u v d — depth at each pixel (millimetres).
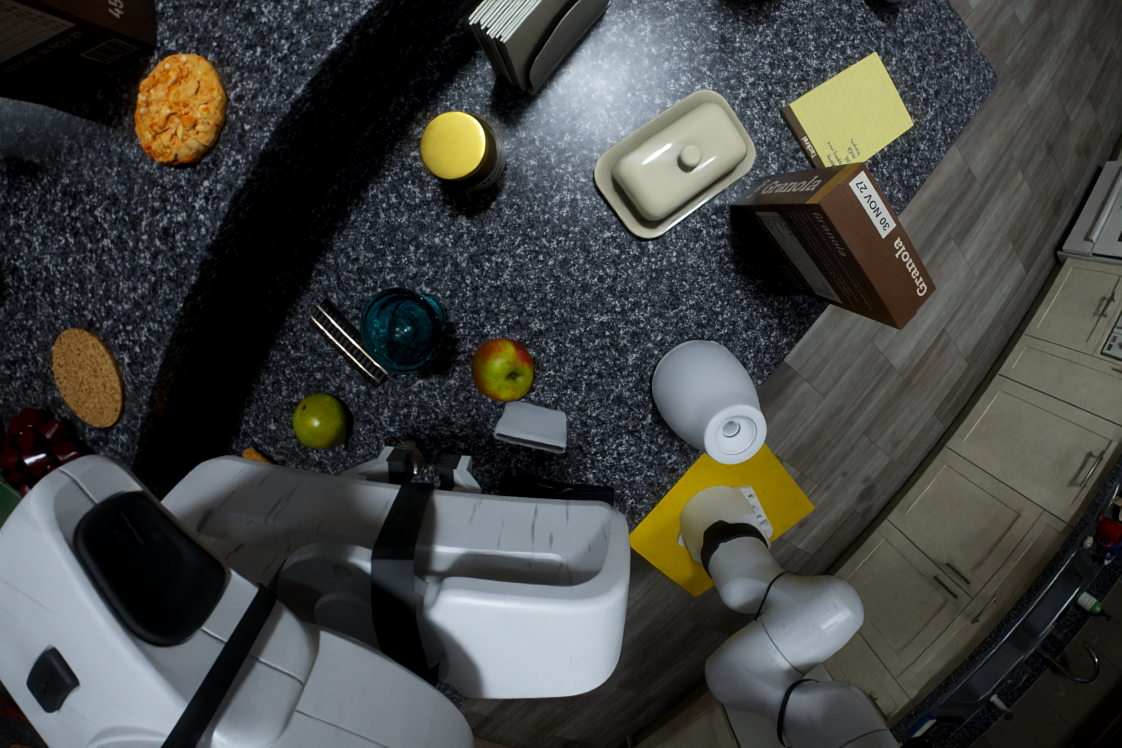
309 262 411
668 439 607
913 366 1920
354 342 442
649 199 472
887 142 604
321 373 440
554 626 115
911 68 599
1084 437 1458
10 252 137
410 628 98
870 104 582
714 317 589
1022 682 1324
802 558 1986
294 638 57
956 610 1413
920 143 631
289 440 436
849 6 547
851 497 1985
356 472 163
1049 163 1974
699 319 583
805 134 563
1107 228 1823
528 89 452
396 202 435
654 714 1989
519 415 495
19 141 125
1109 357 1578
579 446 569
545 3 315
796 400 1754
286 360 420
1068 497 1370
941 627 1407
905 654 1428
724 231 567
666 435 605
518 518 161
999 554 1439
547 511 170
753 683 470
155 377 221
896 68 591
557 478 569
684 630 1877
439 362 489
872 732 363
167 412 290
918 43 594
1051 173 1993
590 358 549
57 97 135
